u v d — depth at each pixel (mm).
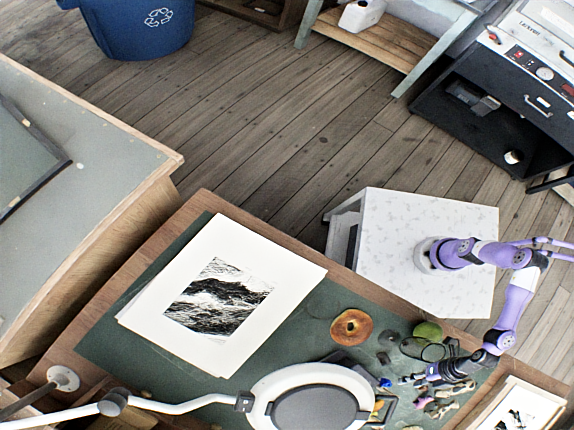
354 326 816
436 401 802
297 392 485
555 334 1719
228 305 783
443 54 1991
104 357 720
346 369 532
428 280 1057
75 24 1729
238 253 814
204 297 779
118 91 1661
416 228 1090
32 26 1684
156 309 755
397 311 854
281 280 814
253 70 1802
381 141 1806
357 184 1729
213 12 1881
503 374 852
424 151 1834
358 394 506
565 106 1171
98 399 607
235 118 1717
